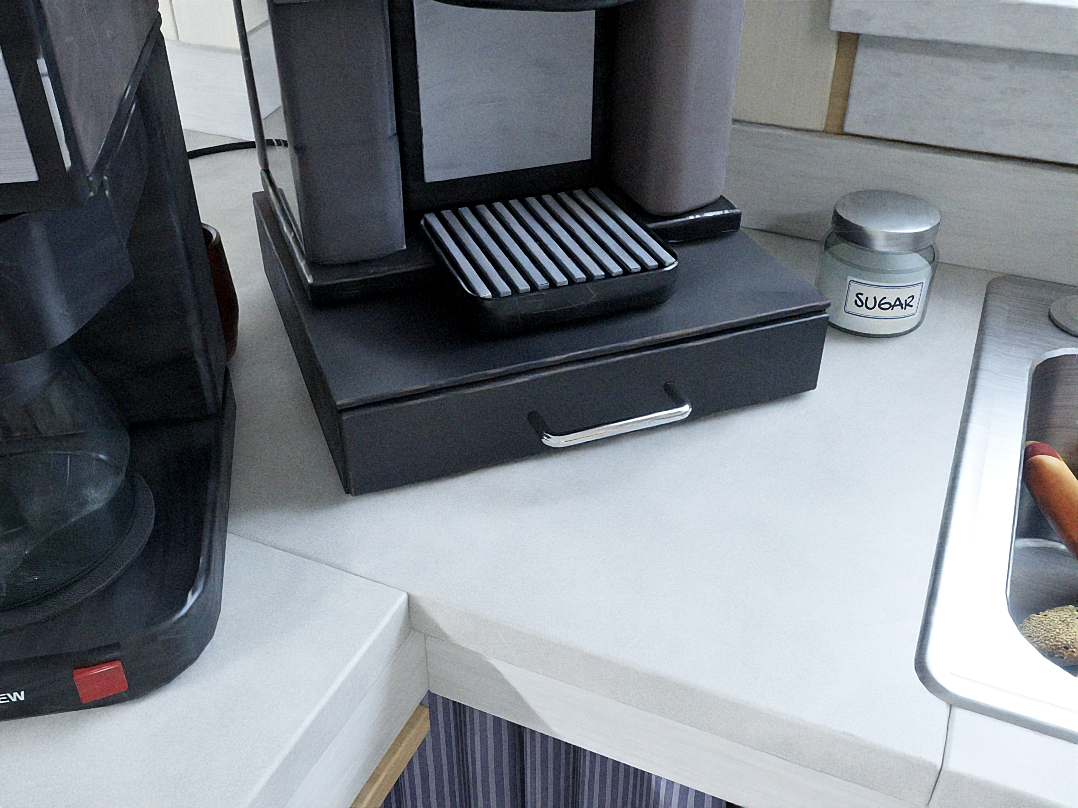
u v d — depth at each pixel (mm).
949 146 812
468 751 677
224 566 567
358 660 514
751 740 502
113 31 423
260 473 633
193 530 531
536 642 530
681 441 659
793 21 816
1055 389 760
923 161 824
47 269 381
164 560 512
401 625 552
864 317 749
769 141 866
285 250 722
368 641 522
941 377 719
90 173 364
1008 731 476
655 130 676
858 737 474
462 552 575
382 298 665
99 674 464
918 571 562
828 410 687
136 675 477
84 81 365
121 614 483
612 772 639
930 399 697
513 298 605
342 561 569
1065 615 719
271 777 461
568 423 633
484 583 555
